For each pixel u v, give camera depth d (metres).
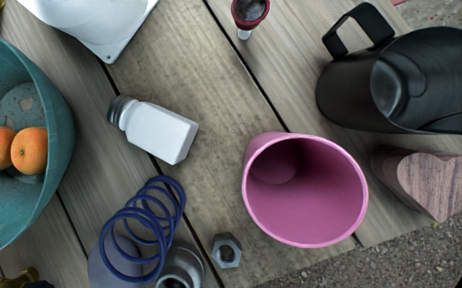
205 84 0.276
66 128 0.252
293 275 0.910
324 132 0.242
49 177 0.215
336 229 0.154
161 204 0.210
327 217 0.167
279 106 0.254
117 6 0.238
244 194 0.162
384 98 0.228
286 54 0.253
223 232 0.268
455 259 0.778
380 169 0.215
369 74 0.154
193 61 0.280
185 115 0.282
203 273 0.260
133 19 0.276
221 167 0.270
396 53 0.203
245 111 0.264
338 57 0.219
